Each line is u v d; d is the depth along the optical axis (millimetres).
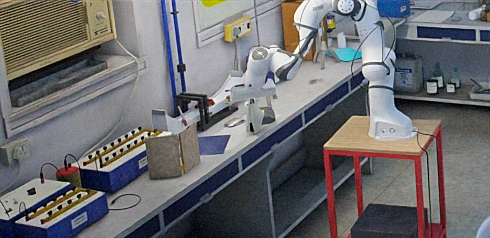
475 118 6127
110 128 3902
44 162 3560
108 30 3983
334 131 5342
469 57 6422
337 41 5497
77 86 3693
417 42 6547
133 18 4012
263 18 5009
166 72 4241
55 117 3604
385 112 4056
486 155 5512
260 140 4046
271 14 5085
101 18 3916
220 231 4425
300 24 3915
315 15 3924
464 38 5770
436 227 4336
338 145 4017
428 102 6480
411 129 4097
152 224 3400
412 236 4089
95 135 3819
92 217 3278
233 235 4400
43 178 3558
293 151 5379
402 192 5069
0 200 3157
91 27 3885
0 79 3334
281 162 5254
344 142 4048
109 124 3895
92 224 3284
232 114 4337
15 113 3406
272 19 5097
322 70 4945
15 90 3576
